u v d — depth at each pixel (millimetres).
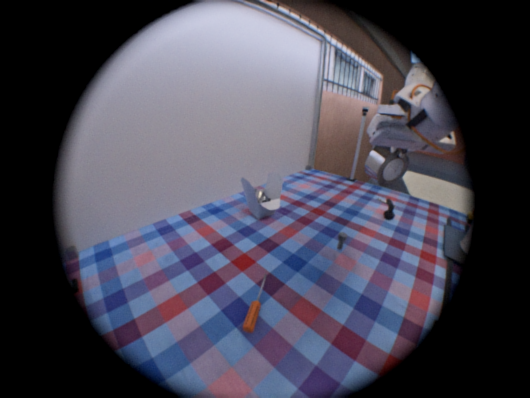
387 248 679
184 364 335
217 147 924
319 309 463
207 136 866
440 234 751
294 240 724
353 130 2398
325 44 1194
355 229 796
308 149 1542
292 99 1200
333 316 444
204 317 438
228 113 903
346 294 503
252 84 942
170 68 648
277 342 389
